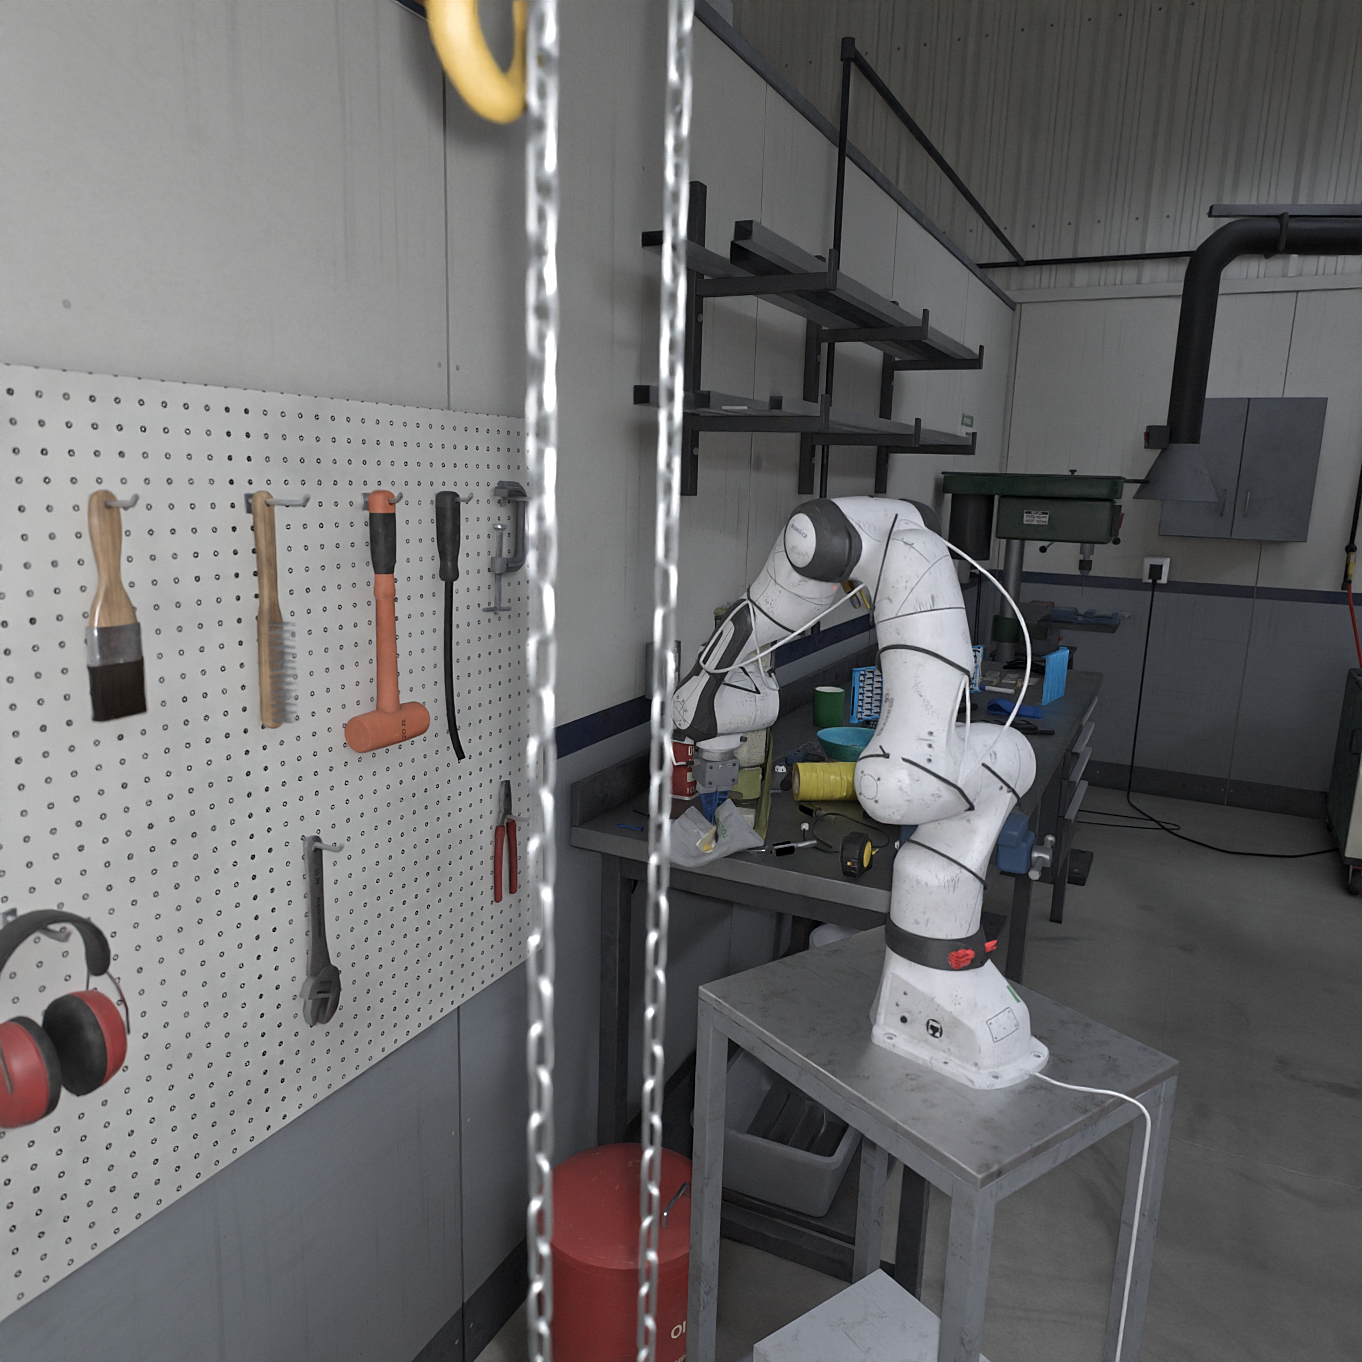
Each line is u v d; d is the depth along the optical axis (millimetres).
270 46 1135
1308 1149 2481
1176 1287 2039
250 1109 1253
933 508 4166
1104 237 4991
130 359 1032
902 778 1170
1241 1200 2295
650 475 2021
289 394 1181
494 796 1633
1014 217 5145
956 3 5112
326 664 1280
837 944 1544
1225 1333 1932
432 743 1481
